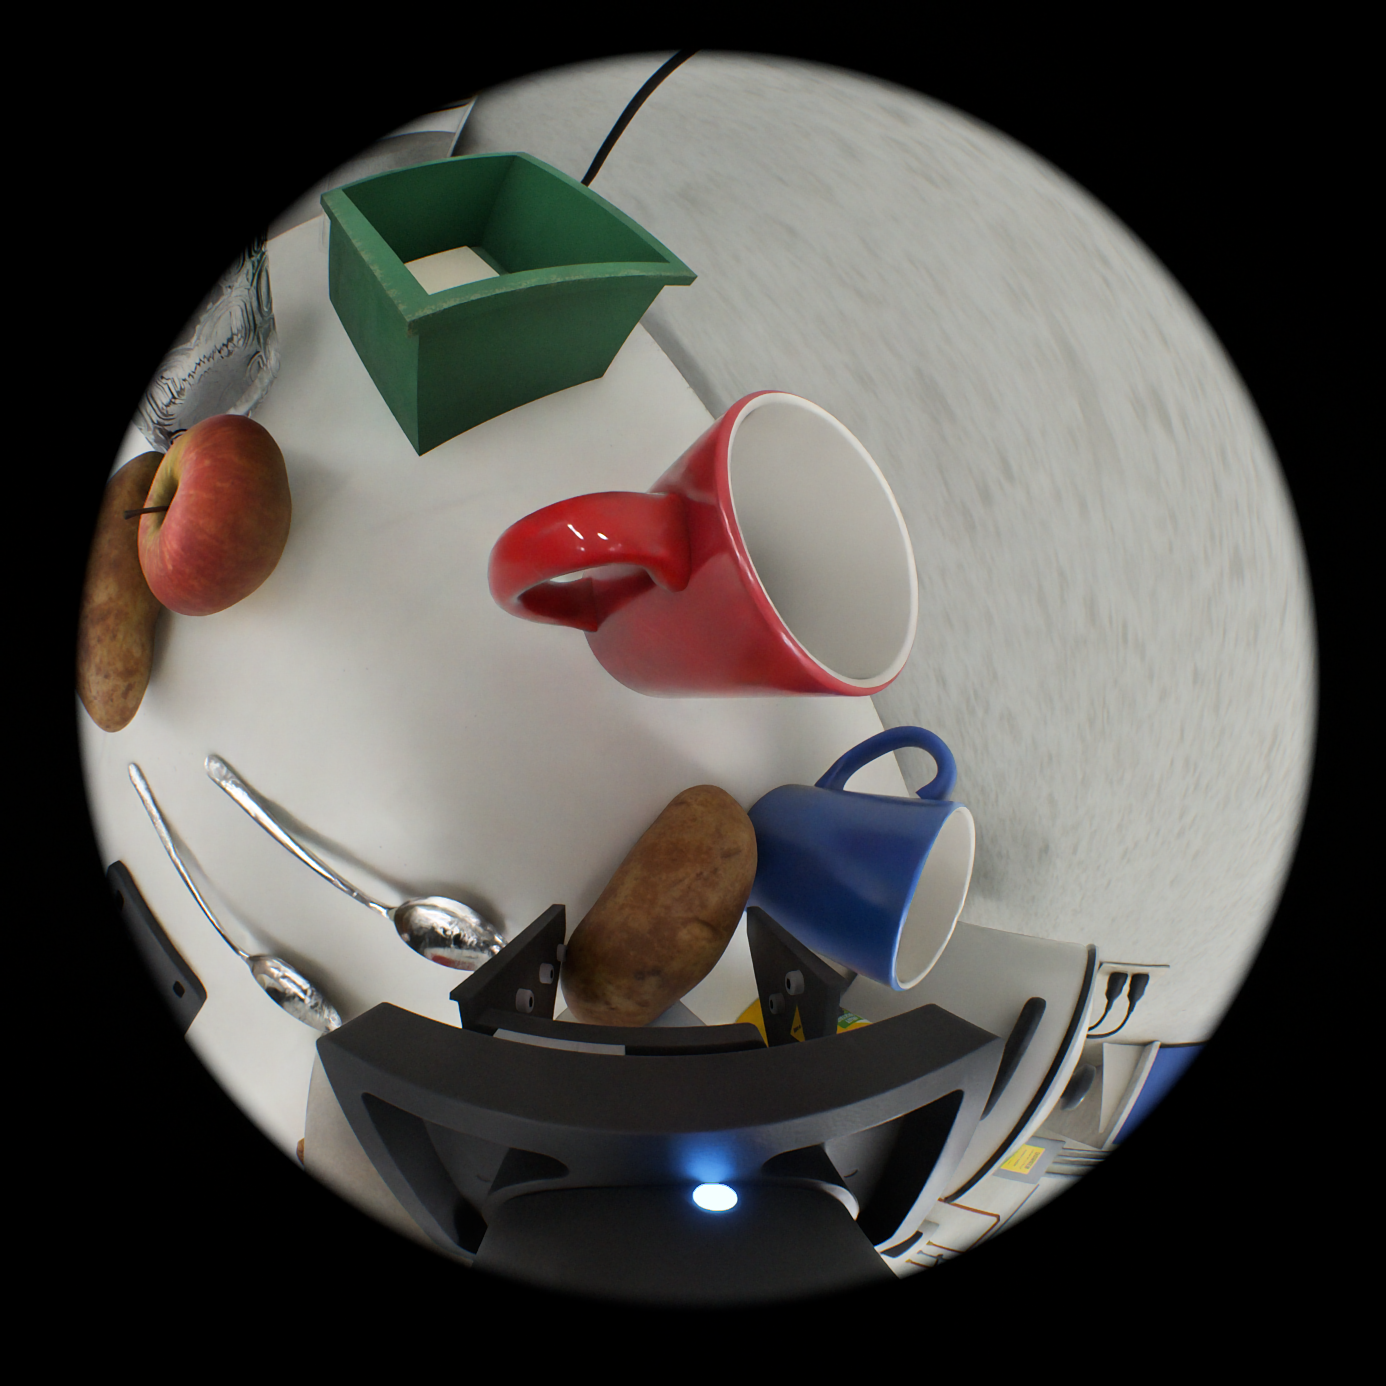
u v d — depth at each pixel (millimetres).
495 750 124
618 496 64
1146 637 97
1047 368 73
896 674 92
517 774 127
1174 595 75
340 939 77
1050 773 183
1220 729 63
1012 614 157
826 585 134
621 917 102
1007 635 165
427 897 96
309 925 71
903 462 152
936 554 171
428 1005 91
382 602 102
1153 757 112
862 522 115
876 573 116
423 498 110
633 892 108
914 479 154
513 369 102
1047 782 188
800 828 150
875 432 151
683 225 110
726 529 64
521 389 118
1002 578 150
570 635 142
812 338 134
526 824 127
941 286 78
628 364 161
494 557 69
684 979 96
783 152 51
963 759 237
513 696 129
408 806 104
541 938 88
